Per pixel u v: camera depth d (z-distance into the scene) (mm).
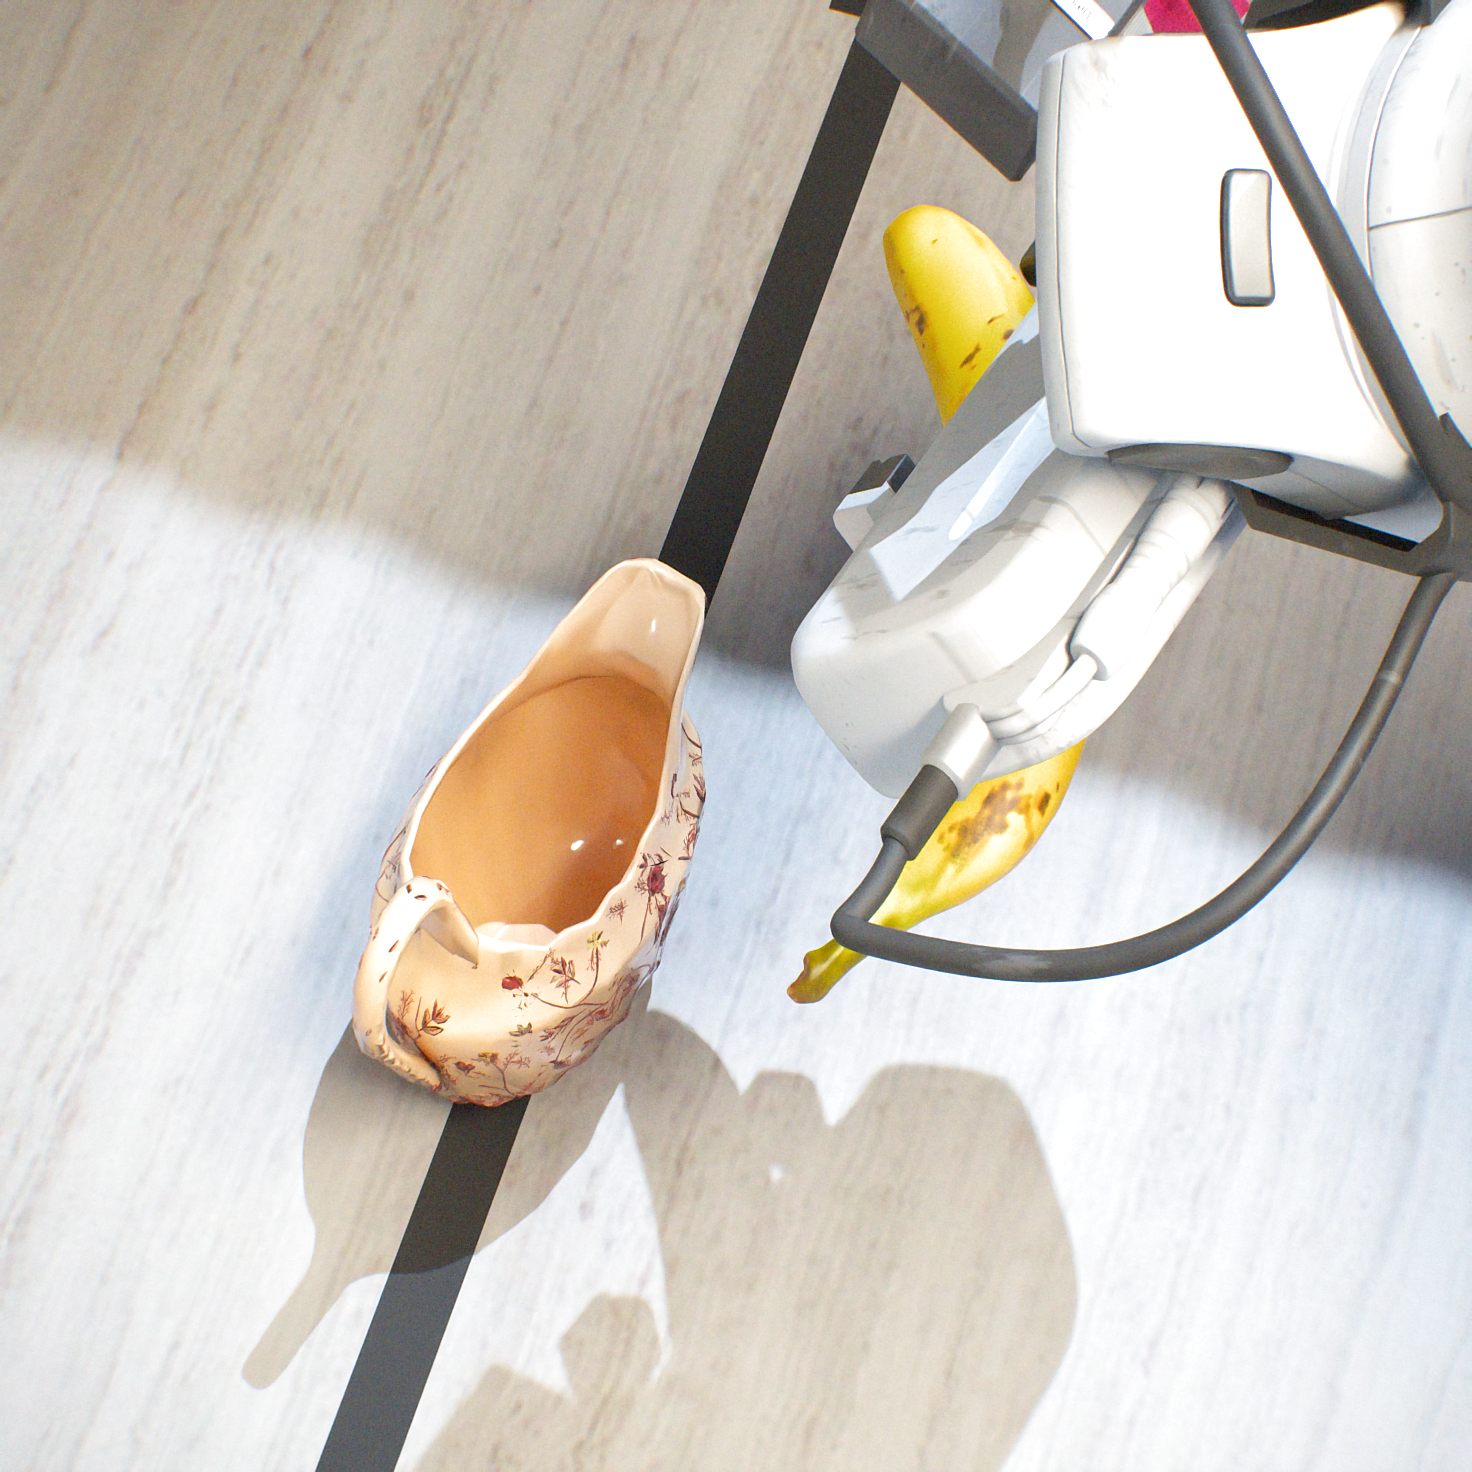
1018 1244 975
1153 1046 1005
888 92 1172
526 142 1160
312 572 1078
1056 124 703
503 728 991
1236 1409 953
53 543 1082
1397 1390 956
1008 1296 968
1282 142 657
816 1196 981
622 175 1154
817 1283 969
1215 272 699
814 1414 951
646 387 1113
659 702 993
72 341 1119
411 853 977
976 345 873
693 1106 994
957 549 766
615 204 1148
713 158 1158
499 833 1010
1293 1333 964
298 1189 980
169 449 1099
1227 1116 995
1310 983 1015
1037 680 735
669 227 1144
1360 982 1015
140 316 1124
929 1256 973
